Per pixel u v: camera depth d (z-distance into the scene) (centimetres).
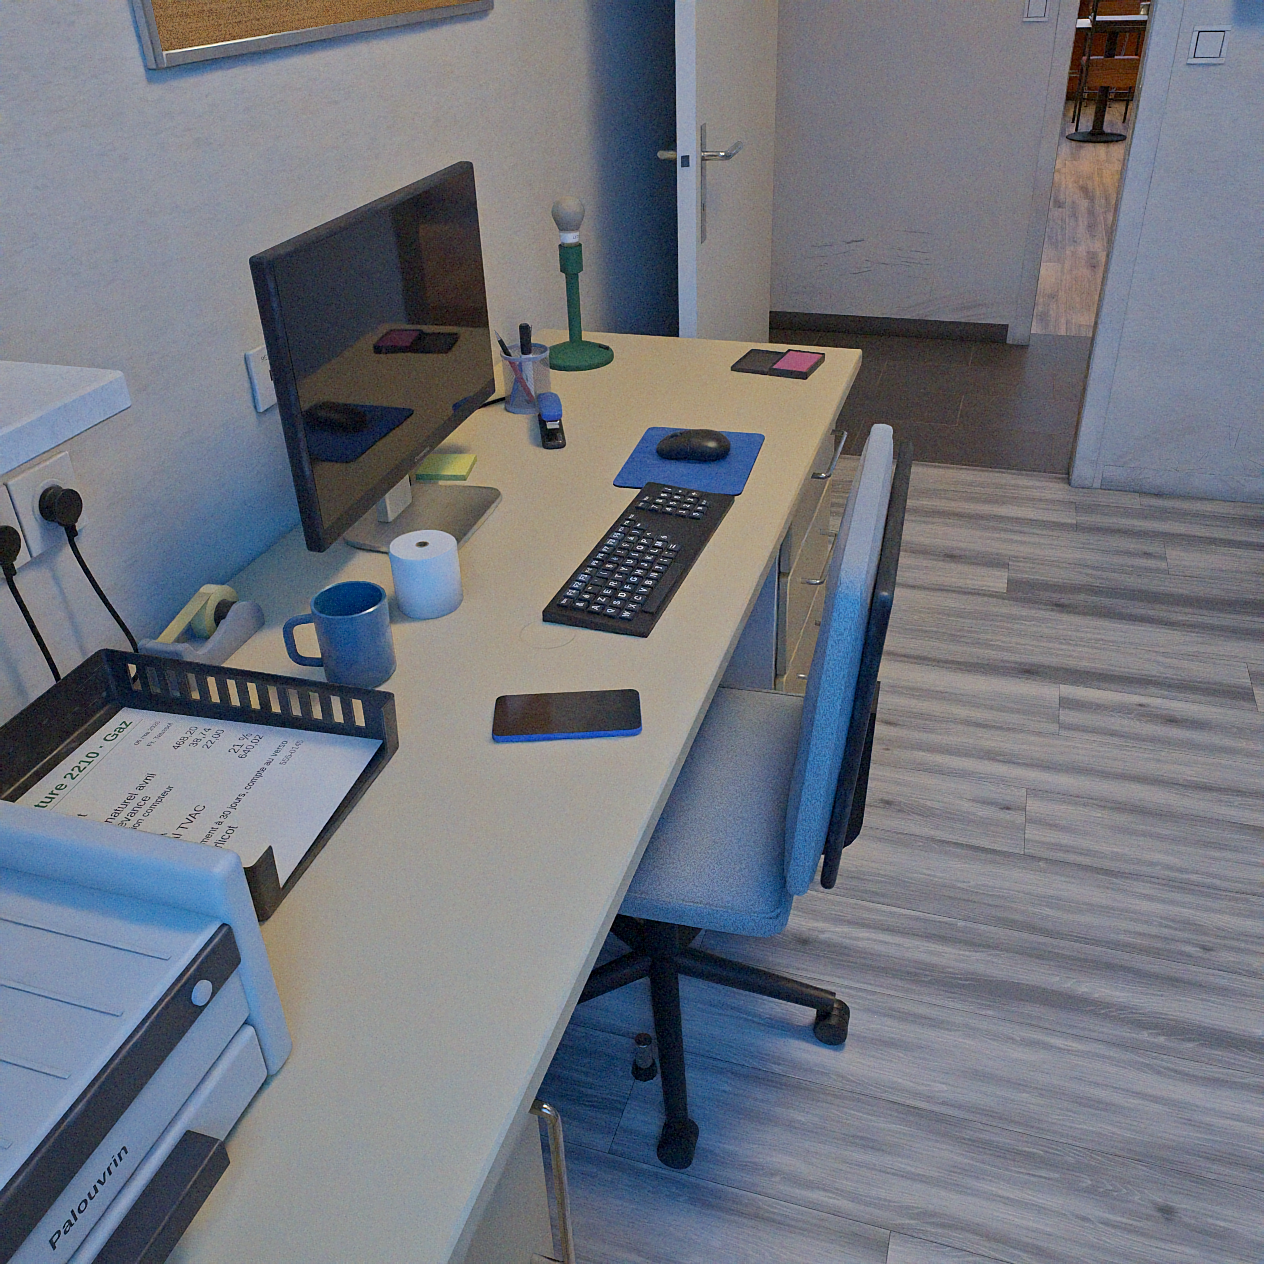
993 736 234.1
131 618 132.3
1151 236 295.1
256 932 76.5
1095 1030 172.1
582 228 252.3
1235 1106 160.5
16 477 113.1
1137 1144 156.1
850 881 200.3
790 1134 159.1
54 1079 63.2
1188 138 281.8
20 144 109.3
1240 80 272.7
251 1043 77.7
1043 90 399.1
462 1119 79.0
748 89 269.7
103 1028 66.1
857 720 119.1
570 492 165.7
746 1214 149.4
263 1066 79.6
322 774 110.8
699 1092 165.2
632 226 284.5
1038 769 224.7
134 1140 67.8
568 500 163.4
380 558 150.1
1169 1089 163.2
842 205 438.5
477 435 185.5
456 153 192.4
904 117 416.7
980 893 196.9
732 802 147.8
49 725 114.8
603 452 177.9
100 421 85.9
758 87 280.9
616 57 258.4
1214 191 285.8
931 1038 171.9
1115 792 218.1
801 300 461.6
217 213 137.3
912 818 213.7
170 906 74.3
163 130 127.0
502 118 207.3
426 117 181.4
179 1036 69.6
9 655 116.1
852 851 206.7
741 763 154.4
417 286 146.4
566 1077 168.1
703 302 249.3
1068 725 236.4
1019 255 428.4
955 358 432.5
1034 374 414.9
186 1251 71.7
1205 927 188.7
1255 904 192.7
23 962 70.6
